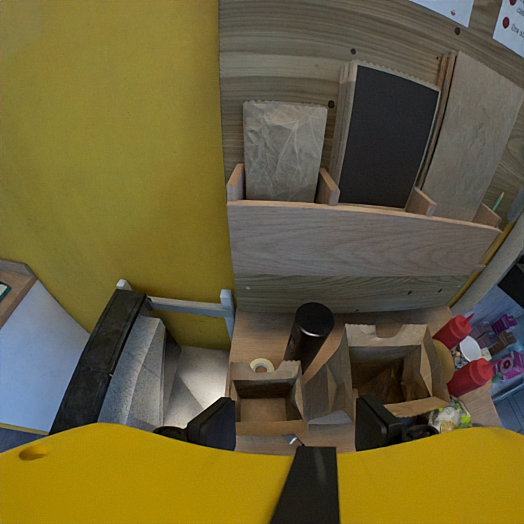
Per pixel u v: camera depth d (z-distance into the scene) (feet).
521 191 0.765
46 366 1.759
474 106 0.497
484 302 1.444
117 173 1.010
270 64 0.617
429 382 0.542
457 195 0.790
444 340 0.973
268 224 0.773
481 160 0.642
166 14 0.497
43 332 1.845
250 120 0.667
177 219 1.218
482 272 1.387
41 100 0.639
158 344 1.637
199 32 0.573
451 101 0.518
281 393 1.058
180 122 0.848
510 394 1.106
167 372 1.755
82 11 0.399
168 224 1.245
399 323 1.544
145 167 0.995
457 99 0.504
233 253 0.875
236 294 1.529
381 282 1.393
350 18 0.456
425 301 1.570
